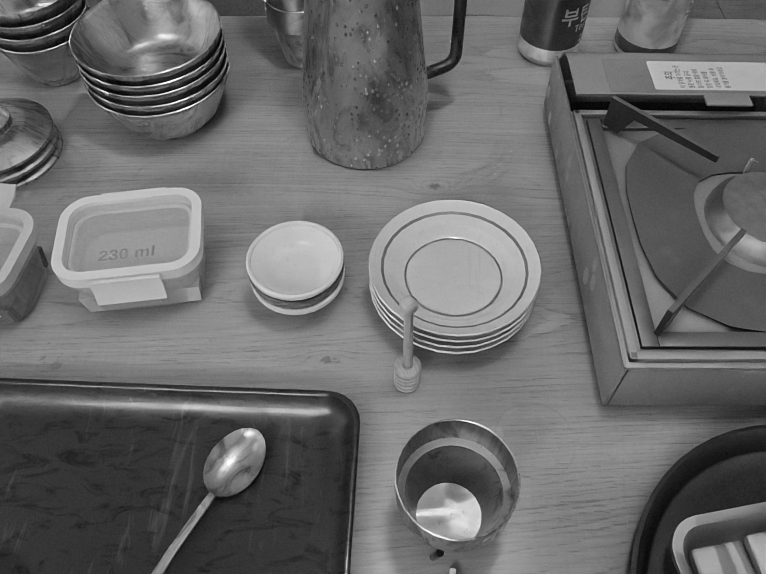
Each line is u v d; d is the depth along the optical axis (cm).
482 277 54.1
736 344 45.6
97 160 66.3
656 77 59.8
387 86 58.2
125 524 45.3
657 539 44.8
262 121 69.5
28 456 48.0
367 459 48.7
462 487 47.1
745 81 59.6
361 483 47.7
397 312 50.2
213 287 57.4
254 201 63.1
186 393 49.4
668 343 45.7
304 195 63.5
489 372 52.8
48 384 49.5
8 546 44.4
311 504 46.1
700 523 42.9
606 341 48.7
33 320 55.5
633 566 42.2
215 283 57.7
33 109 65.8
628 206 53.4
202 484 46.9
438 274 54.3
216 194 63.6
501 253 55.0
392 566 44.4
